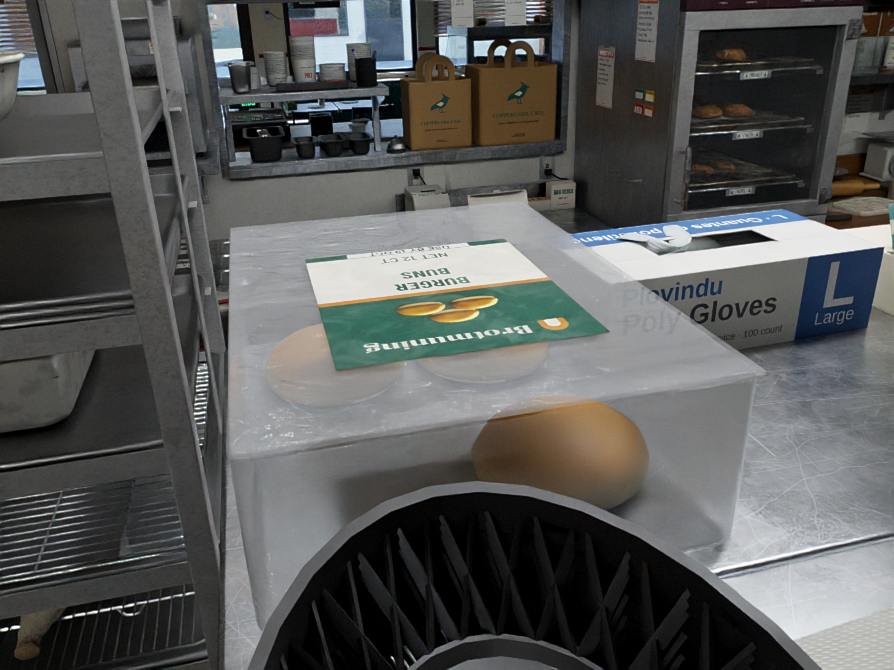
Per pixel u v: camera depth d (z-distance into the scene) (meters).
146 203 0.549
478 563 0.275
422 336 0.386
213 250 2.906
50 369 0.697
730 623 0.213
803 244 0.603
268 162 2.981
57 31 2.649
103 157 0.559
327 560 0.235
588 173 3.169
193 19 2.743
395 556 0.263
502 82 3.099
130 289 0.603
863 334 0.609
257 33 8.008
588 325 0.393
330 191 3.111
